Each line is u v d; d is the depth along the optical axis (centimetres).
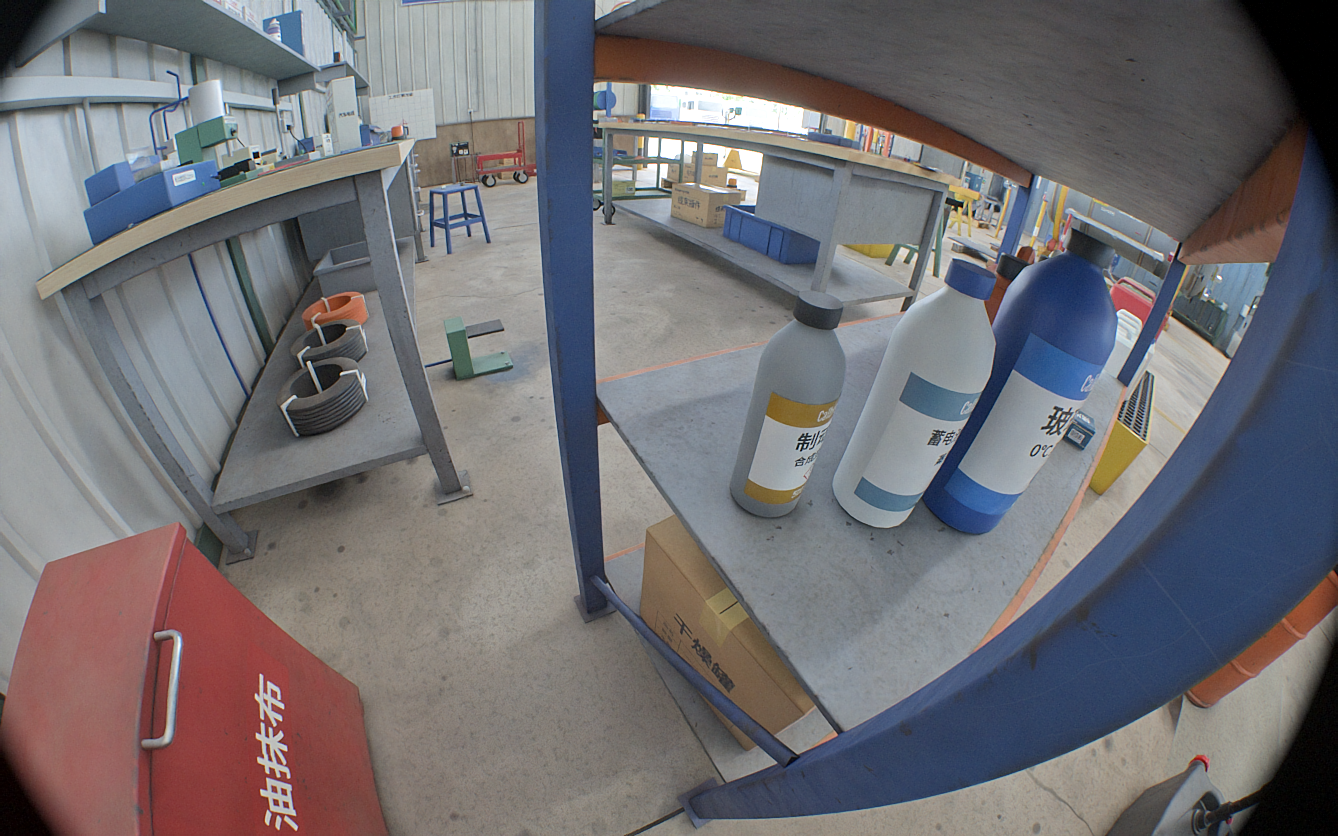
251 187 45.5
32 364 26.2
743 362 59.3
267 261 153.0
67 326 35.7
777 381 29.6
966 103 29.7
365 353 127.9
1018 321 26.1
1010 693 8.1
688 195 268.9
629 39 29.6
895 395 30.0
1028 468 29.0
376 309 156.3
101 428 45.3
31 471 24.4
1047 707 7.0
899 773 12.5
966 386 26.0
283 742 32.8
